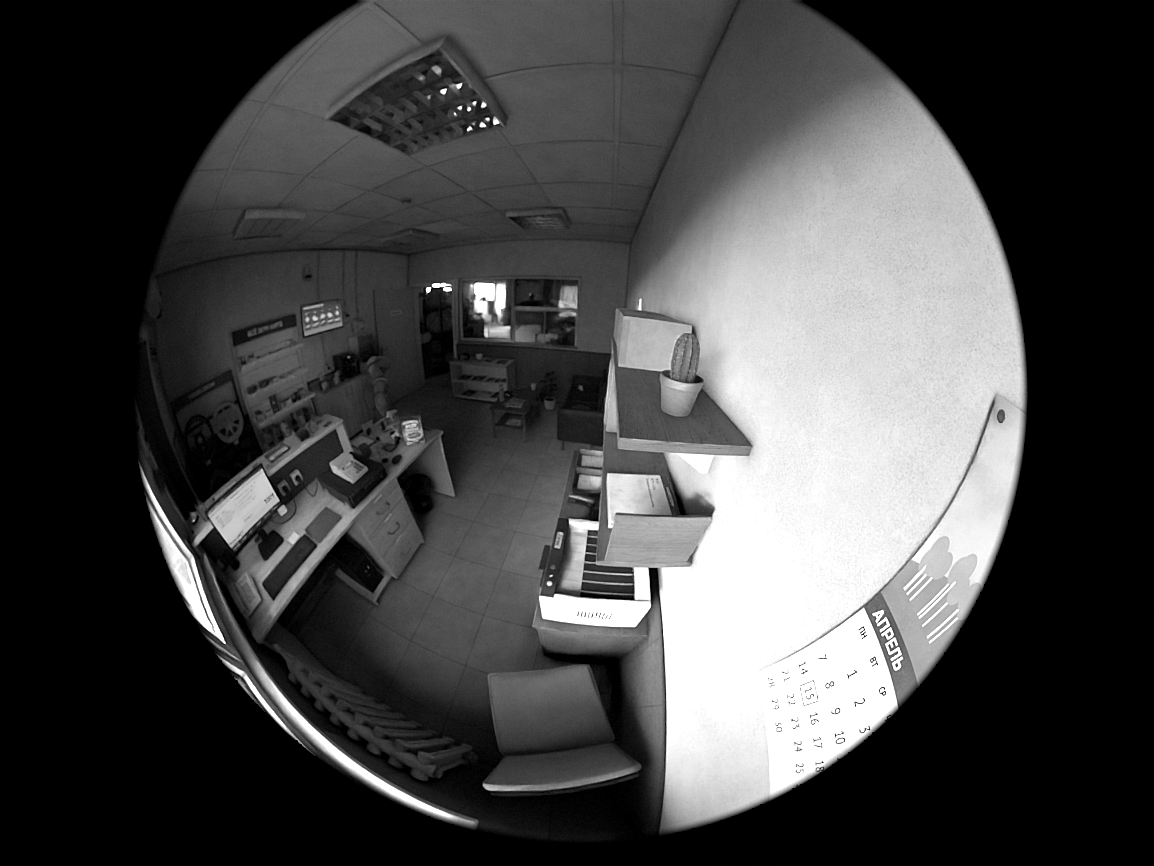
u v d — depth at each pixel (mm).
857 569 106
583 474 1539
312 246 1623
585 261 3587
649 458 951
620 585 682
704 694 216
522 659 931
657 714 299
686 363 450
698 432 425
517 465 2787
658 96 502
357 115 298
